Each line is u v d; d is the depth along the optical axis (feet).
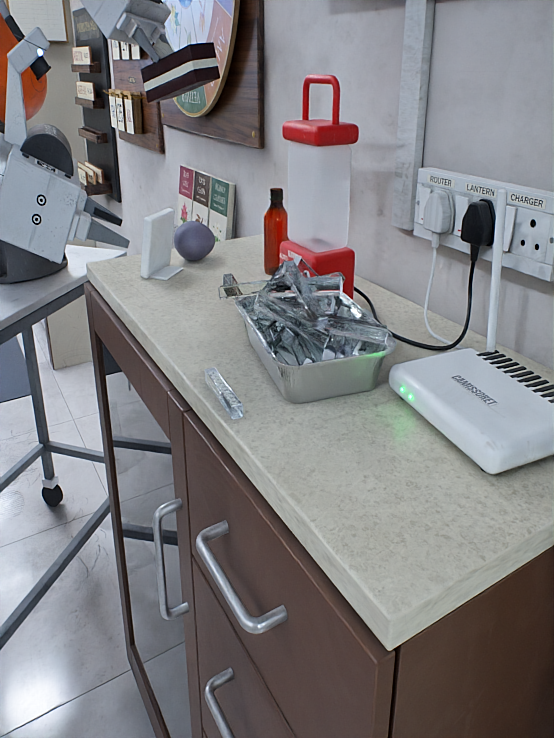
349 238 3.272
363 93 2.962
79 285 4.505
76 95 8.213
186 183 5.075
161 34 2.942
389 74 2.777
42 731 4.222
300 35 3.354
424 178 2.531
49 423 7.826
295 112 3.533
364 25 2.871
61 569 4.629
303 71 3.388
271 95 3.741
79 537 4.875
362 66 2.934
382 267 3.064
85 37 7.243
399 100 2.748
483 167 2.393
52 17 7.738
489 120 2.329
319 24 3.182
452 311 2.680
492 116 2.314
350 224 3.242
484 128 2.356
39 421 5.980
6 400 8.324
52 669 4.654
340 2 2.999
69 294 4.386
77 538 4.864
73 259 4.879
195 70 2.657
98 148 7.615
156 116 5.511
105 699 4.437
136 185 6.606
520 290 2.337
